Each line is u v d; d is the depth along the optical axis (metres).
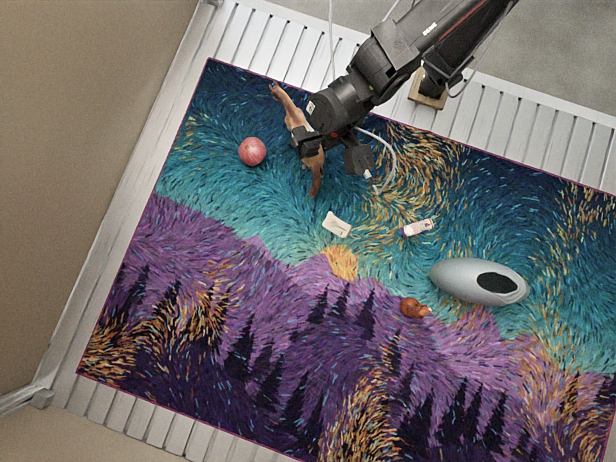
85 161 0.659
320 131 0.506
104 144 0.694
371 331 0.744
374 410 0.724
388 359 0.737
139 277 0.761
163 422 0.724
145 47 0.712
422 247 0.767
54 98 0.543
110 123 0.689
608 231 0.770
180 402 0.728
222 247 0.769
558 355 0.737
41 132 0.542
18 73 0.474
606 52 1.659
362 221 0.775
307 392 0.729
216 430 0.733
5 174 0.508
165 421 0.724
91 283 0.761
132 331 0.746
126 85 0.696
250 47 0.830
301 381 0.732
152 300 0.755
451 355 0.738
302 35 0.846
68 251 0.702
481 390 0.728
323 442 0.716
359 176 0.788
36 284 0.647
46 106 0.534
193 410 0.726
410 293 0.754
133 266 0.764
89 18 0.554
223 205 0.781
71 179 0.640
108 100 0.661
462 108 0.808
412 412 0.723
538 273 0.759
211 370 0.736
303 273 0.761
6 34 0.441
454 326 0.745
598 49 1.662
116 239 0.782
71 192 0.651
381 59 0.443
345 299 0.753
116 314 0.751
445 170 0.789
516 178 0.786
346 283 0.758
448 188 0.783
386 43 0.432
